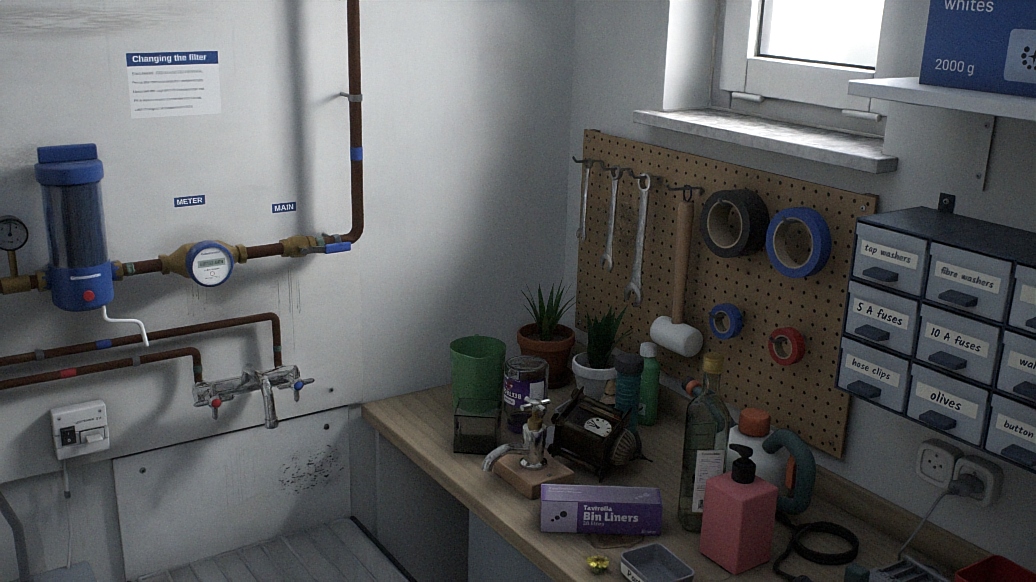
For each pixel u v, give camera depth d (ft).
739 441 5.374
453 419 6.470
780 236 5.359
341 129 6.092
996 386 4.157
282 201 6.005
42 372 5.493
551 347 6.852
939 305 4.307
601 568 4.859
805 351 5.523
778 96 5.926
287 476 6.556
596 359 6.613
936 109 4.720
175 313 5.823
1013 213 4.480
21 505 5.681
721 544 4.901
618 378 5.891
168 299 5.778
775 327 5.682
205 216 5.768
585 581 4.795
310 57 5.862
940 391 4.360
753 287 5.778
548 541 5.123
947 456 4.849
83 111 5.253
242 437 6.299
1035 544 4.626
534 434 5.578
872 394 4.589
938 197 4.781
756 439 5.364
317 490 6.713
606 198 6.786
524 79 6.799
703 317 6.165
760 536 4.887
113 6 5.197
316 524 6.781
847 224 5.160
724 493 4.829
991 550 4.822
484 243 6.978
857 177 5.152
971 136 4.593
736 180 5.764
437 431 6.298
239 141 5.761
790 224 5.478
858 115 5.446
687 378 5.938
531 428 5.603
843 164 5.014
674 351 6.164
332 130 6.061
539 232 7.220
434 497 7.156
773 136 5.430
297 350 6.328
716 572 4.894
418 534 7.165
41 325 5.424
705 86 6.446
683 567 4.762
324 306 6.351
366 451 6.896
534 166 7.039
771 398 5.790
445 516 7.260
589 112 6.916
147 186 5.541
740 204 5.462
